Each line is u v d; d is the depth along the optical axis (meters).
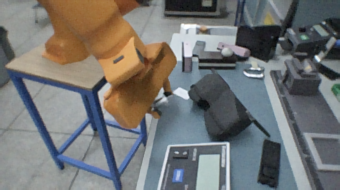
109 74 0.399
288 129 0.595
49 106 1.999
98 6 0.376
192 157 0.471
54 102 2.038
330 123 0.592
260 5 2.456
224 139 0.570
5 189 1.433
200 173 0.438
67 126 1.825
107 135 1.132
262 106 0.660
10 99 2.068
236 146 0.554
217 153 0.463
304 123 0.592
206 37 0.983
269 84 0.738
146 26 3.227
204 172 0.437
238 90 0.714
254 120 0.510
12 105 2.009
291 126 0.586
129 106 0.457
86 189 1.433
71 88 0.983
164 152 0.541
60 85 0.997
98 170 1.377
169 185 0.435
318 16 1.252
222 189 0.403
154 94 0.507
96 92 0.975
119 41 0.410
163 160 0.525
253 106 0.660
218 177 0.422
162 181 0.445
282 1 1.688
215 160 0.451
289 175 0.497
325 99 0.662
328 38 0.800
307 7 1.385
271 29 0.807
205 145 0.486
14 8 3.746
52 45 1.064
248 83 0.741
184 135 0.580
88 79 0.981
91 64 1.069
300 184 0.482
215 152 0.466
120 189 1.411
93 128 1.769
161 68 0.523
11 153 1.634
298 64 0.667
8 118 1.891
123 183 1.463
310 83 0.648
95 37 0.398
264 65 0.820
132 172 1.521
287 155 0.535
